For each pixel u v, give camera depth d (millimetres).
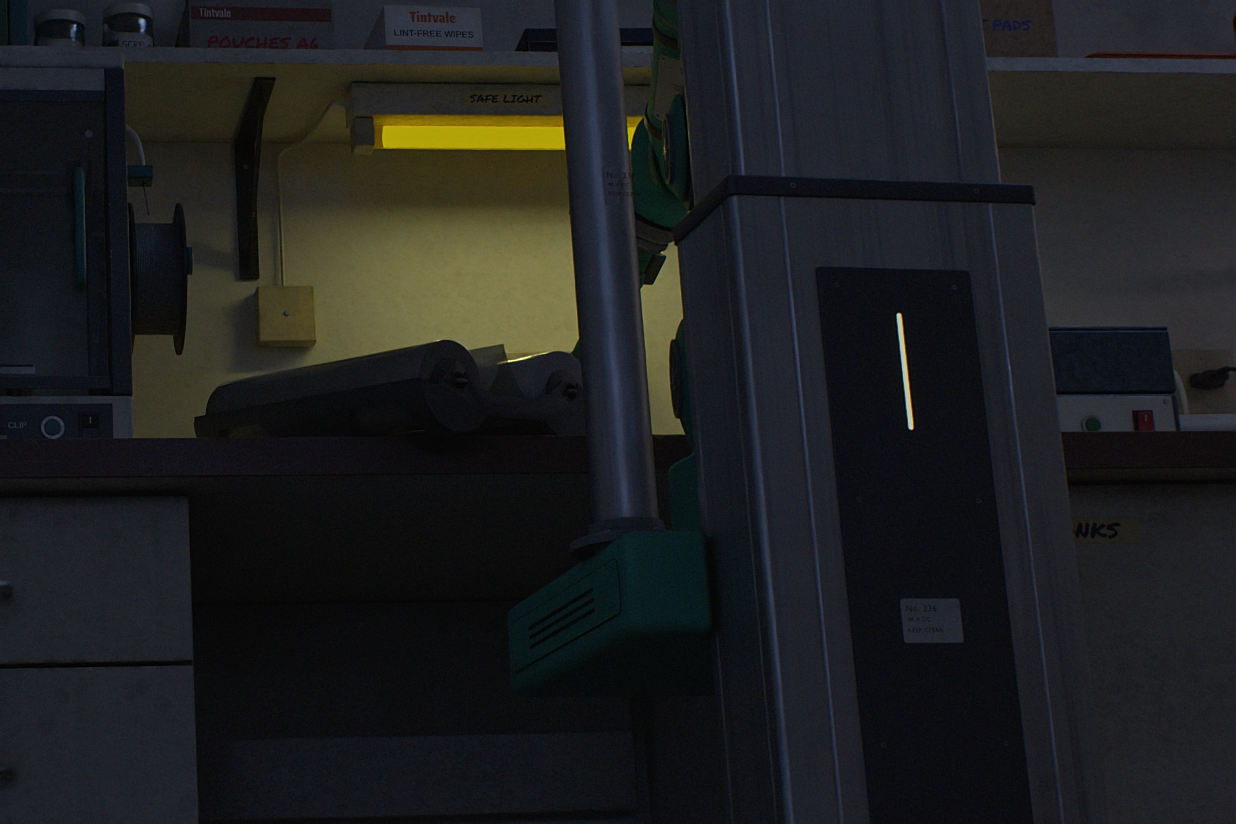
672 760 2846
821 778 1803
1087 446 2420
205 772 2864
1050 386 1919
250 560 2687
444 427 2349
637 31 2972
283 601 2919
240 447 2324
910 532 1863
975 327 1917
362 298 3065
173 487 2352
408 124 2932
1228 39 3295
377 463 2335
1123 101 3072
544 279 3099
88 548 2334
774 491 1854
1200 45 3288
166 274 2631
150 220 3060
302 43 2938
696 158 2026
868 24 1990
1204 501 2473
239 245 3058
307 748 2884
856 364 1891
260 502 2425
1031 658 1857
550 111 2939
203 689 2888
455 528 2571
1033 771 1834
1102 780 1843
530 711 2925
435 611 2943
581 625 2016
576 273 2057
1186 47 3285
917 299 1914
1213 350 3144
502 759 2907
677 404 2179
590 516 2540
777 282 1899
